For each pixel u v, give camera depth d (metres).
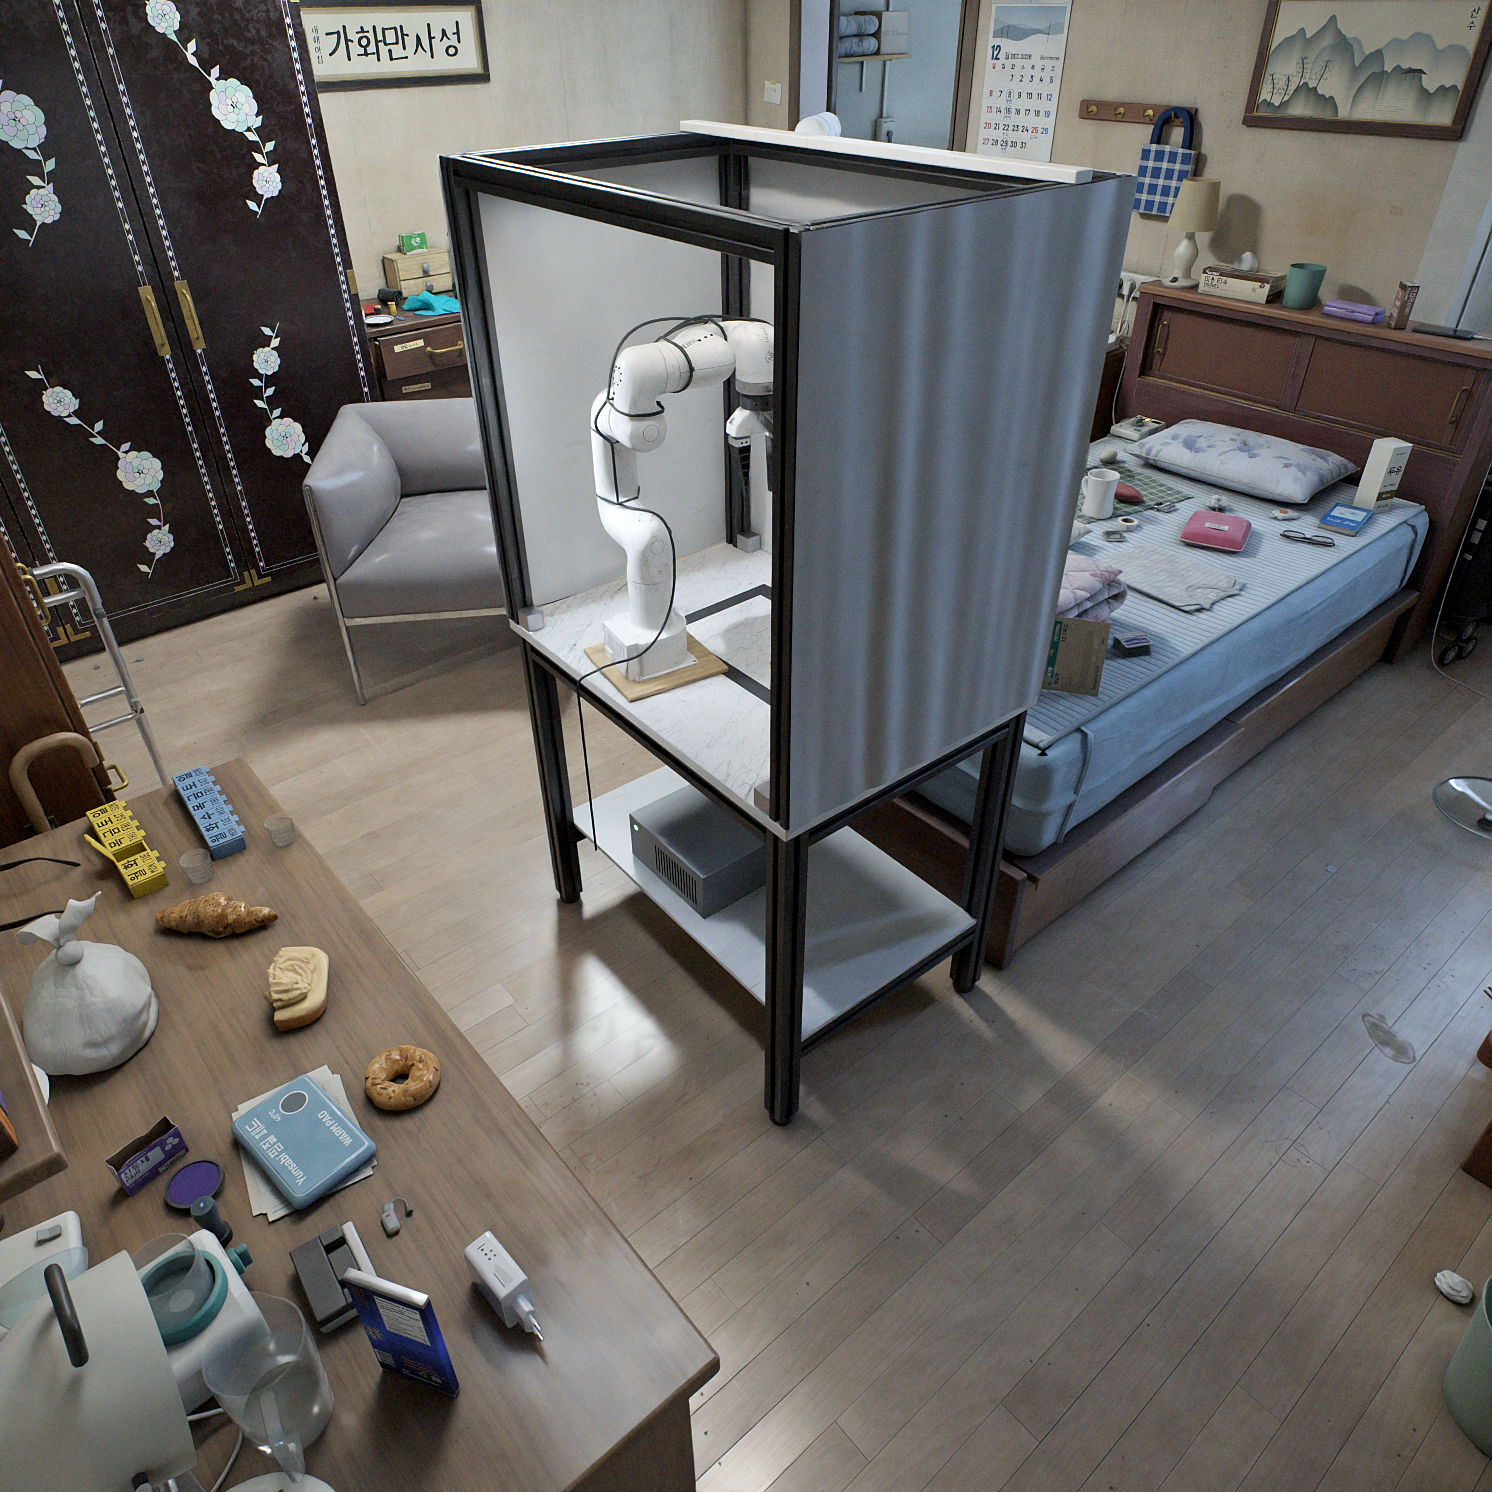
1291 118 3.259
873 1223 1.911
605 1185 1.977
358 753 3.105
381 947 1.467
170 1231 1.134
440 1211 1.150
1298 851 2.712
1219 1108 2.098
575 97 4.410
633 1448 0.983
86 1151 1.214
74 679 3.457
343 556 3.059
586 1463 0.952
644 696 1.915
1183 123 3.507
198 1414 0.963
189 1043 1.337
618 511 1.889
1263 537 2.974
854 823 2.616
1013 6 3.804
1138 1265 1.843
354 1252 1.088
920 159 1.543
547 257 1.881
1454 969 2.384
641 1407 0.989
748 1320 1.775
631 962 2.428
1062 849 2.323
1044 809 2.200
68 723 1.728
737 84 4.869
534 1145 1.214
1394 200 3.155
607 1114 2.102
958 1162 2.008
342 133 3.907
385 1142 1.219
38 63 2.813
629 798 2.539
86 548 3.393
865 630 1.507
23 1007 1.387
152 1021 1.354
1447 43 2.912
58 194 2.959
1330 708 3.240
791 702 1.474
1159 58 3.503
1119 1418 1.648
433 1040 1.337
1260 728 2.943
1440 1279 1.799
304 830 2.823
